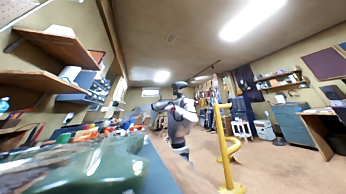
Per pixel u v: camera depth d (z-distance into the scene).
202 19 1.673
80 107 1.279
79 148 0.249
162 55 2.644
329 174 1.188
